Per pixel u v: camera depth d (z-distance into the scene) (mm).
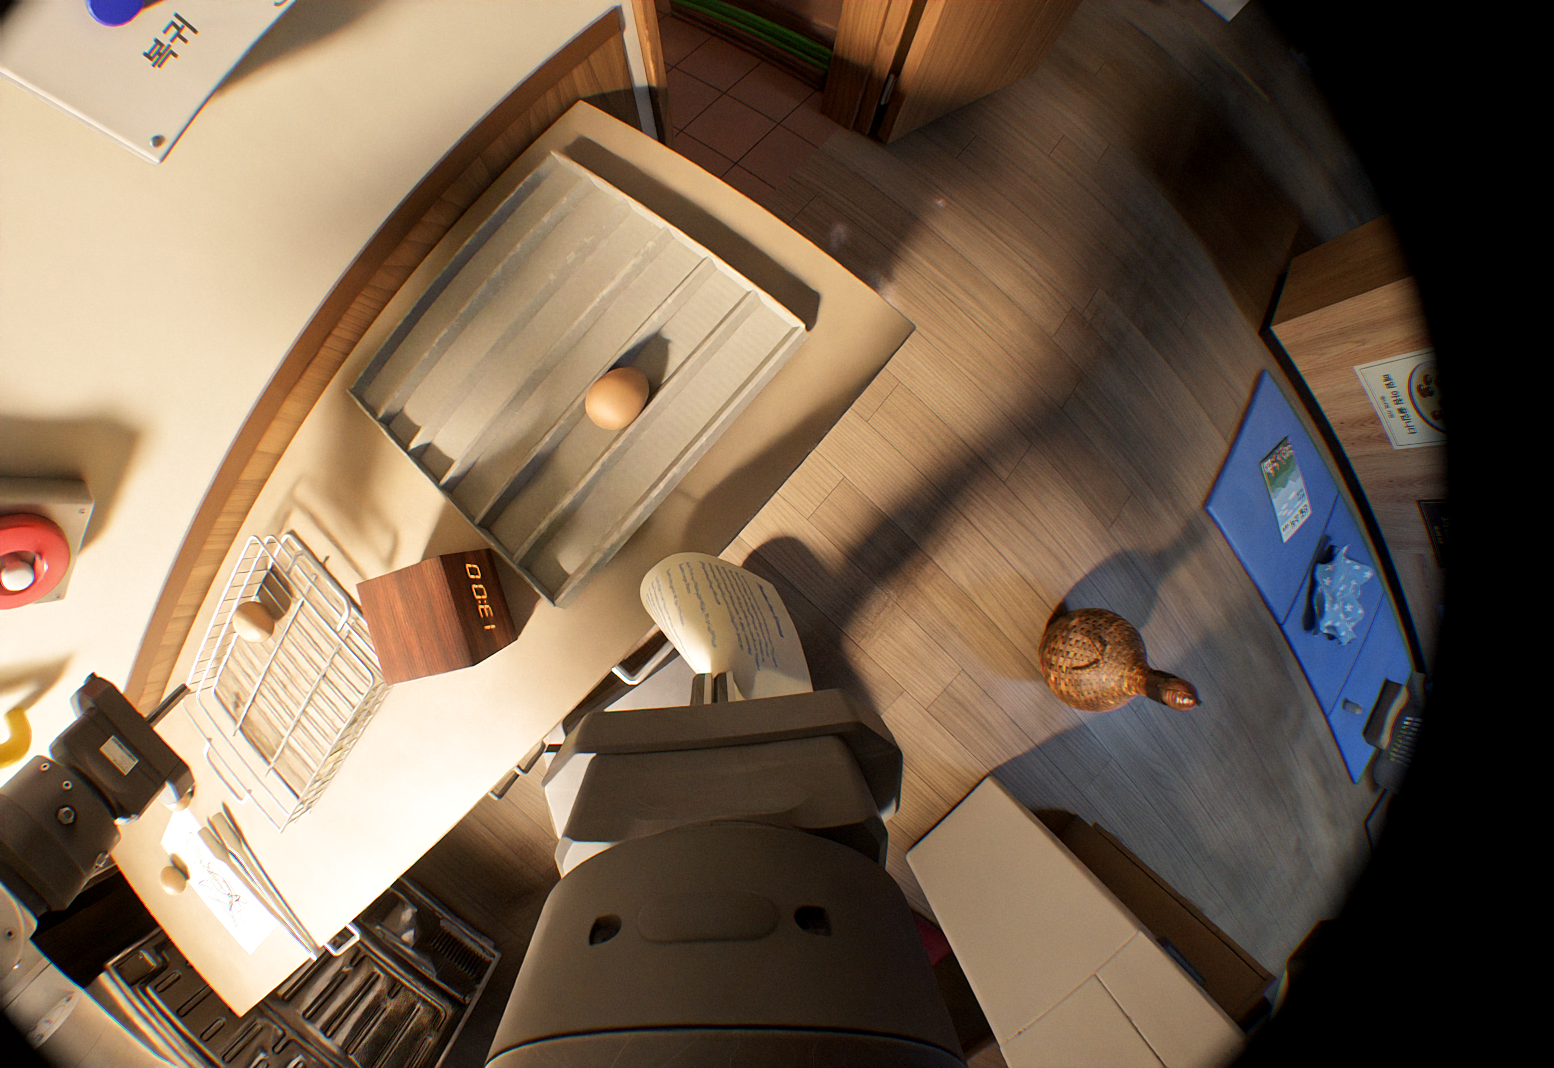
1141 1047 297
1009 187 1069
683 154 1210
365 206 350
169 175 203
